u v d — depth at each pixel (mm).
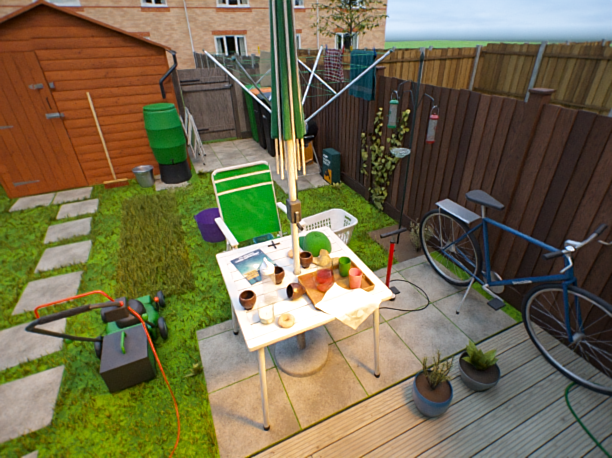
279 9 1231
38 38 3935
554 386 2051
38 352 2333
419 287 2841
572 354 2249
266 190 2769
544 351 2194
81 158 4674
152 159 5079
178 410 1963
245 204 2720
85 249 3441
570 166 2027
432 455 1731
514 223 2465
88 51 4181
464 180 2805
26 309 2701
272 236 3359
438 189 3101
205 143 6606
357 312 1684
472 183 2740
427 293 2789
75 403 2003
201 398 2025
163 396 2040
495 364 2059
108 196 4562
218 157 5891
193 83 6032
